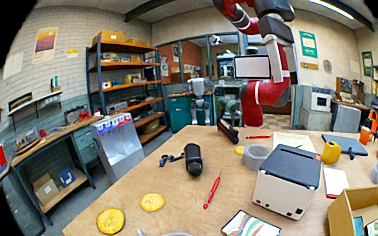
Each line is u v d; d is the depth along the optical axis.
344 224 0.088
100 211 0.256
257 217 0.249
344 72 1.605
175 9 2.216
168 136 2.915
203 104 2.310
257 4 0.213
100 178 1.525
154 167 0.479
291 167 0.237
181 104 2.708
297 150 0.293
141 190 0.361
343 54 1.443
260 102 0.728
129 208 0.288
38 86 0.719
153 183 0.394
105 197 0.312
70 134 1.027
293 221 0.206
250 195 0.320
